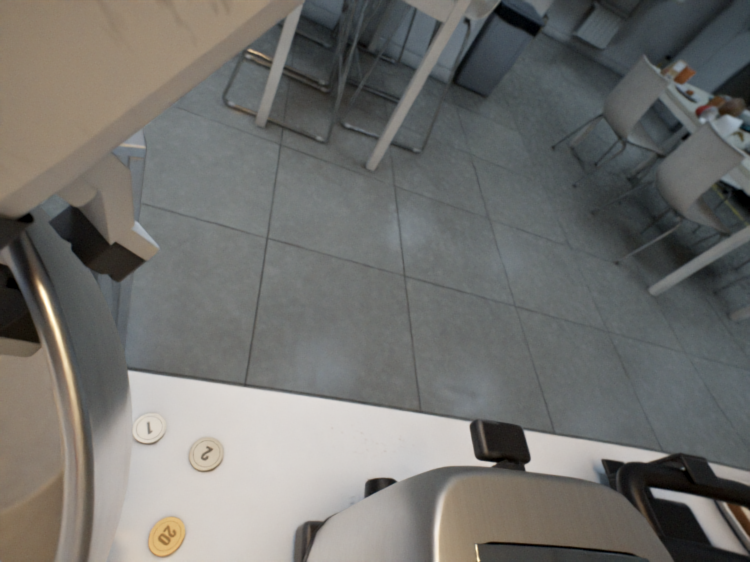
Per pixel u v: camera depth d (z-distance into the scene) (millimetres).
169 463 340
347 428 420
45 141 77
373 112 2668
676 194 2637
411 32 3154
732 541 555
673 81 3303
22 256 105
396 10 3042
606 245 2969
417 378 1622
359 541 248
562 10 5807
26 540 225
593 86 5418
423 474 238
